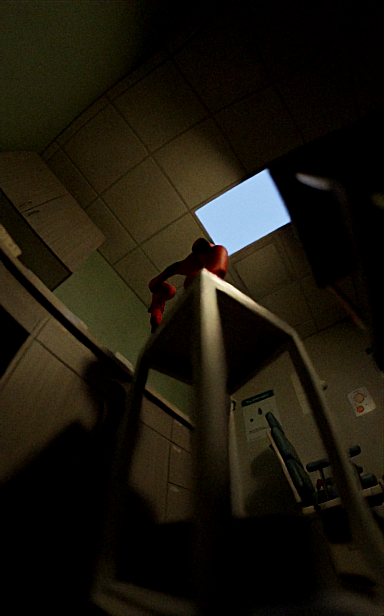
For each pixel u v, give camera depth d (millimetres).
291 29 1234
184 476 1035
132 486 762
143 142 1757
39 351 715
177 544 278
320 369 2526
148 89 1480
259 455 2228
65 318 859
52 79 996
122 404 942
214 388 339
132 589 255
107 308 2074
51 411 654
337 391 2221
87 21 883
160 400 1141
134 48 1174
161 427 1083
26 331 705
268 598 209
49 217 1391
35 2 755
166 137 1733
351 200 238
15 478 450
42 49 852
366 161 467
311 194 535
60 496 524
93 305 1924
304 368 615
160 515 782
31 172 1360
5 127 1059
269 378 2863
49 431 613
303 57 1305
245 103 1544
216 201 2053
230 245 2293
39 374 677
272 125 1640
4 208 1133
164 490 880
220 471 242
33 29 792
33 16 771
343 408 2057
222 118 1632
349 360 2369
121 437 553
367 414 1858
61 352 796
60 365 767
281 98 1495
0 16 730
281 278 2482
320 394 539
